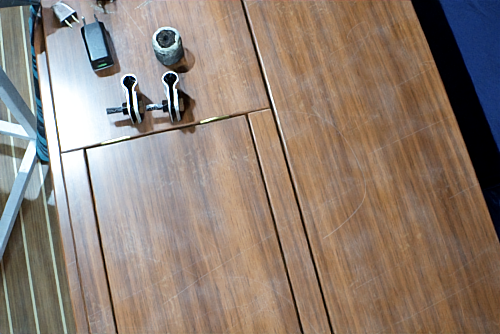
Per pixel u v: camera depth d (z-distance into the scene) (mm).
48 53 1020
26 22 1871
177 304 892
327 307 890
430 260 907
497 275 899
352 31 1025
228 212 933
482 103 1280
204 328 882
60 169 981
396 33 1023
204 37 1024
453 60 1311
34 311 1604
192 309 890
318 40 1020
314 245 916
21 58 1833
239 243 919
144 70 1007
